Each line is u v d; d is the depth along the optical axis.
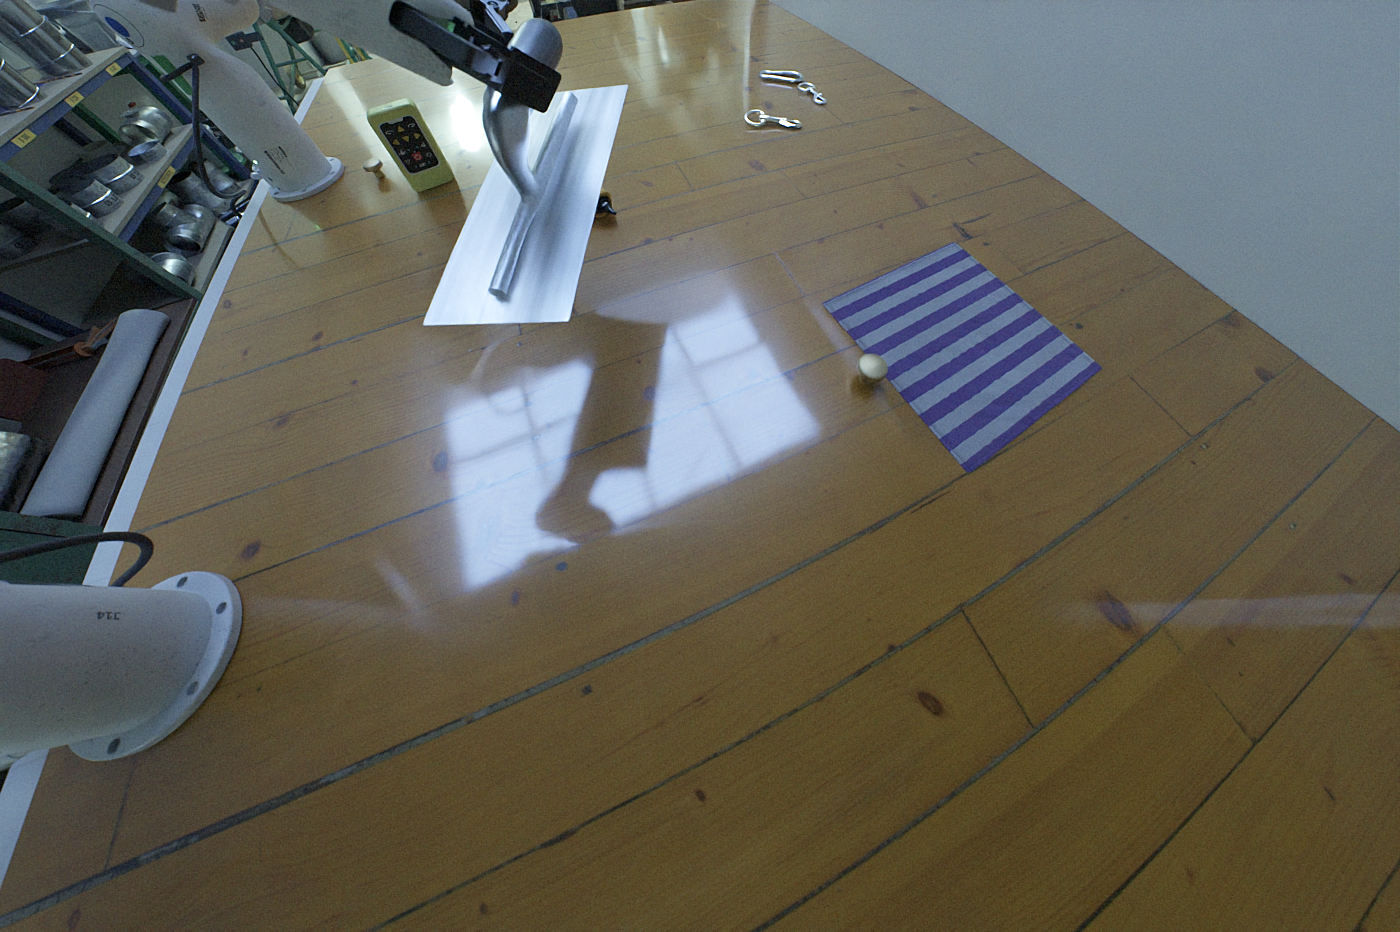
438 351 0.457
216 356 0.454
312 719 0.265
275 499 0.357
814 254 0.543
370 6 0.189
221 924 0.205
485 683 0.282
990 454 0.382
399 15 0.200
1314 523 0.334
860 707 0.274
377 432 0.398
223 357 0.453
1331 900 0.205
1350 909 0.202
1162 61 0.476
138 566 0.280
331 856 0.225
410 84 0.903
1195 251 0.511
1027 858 0.225
